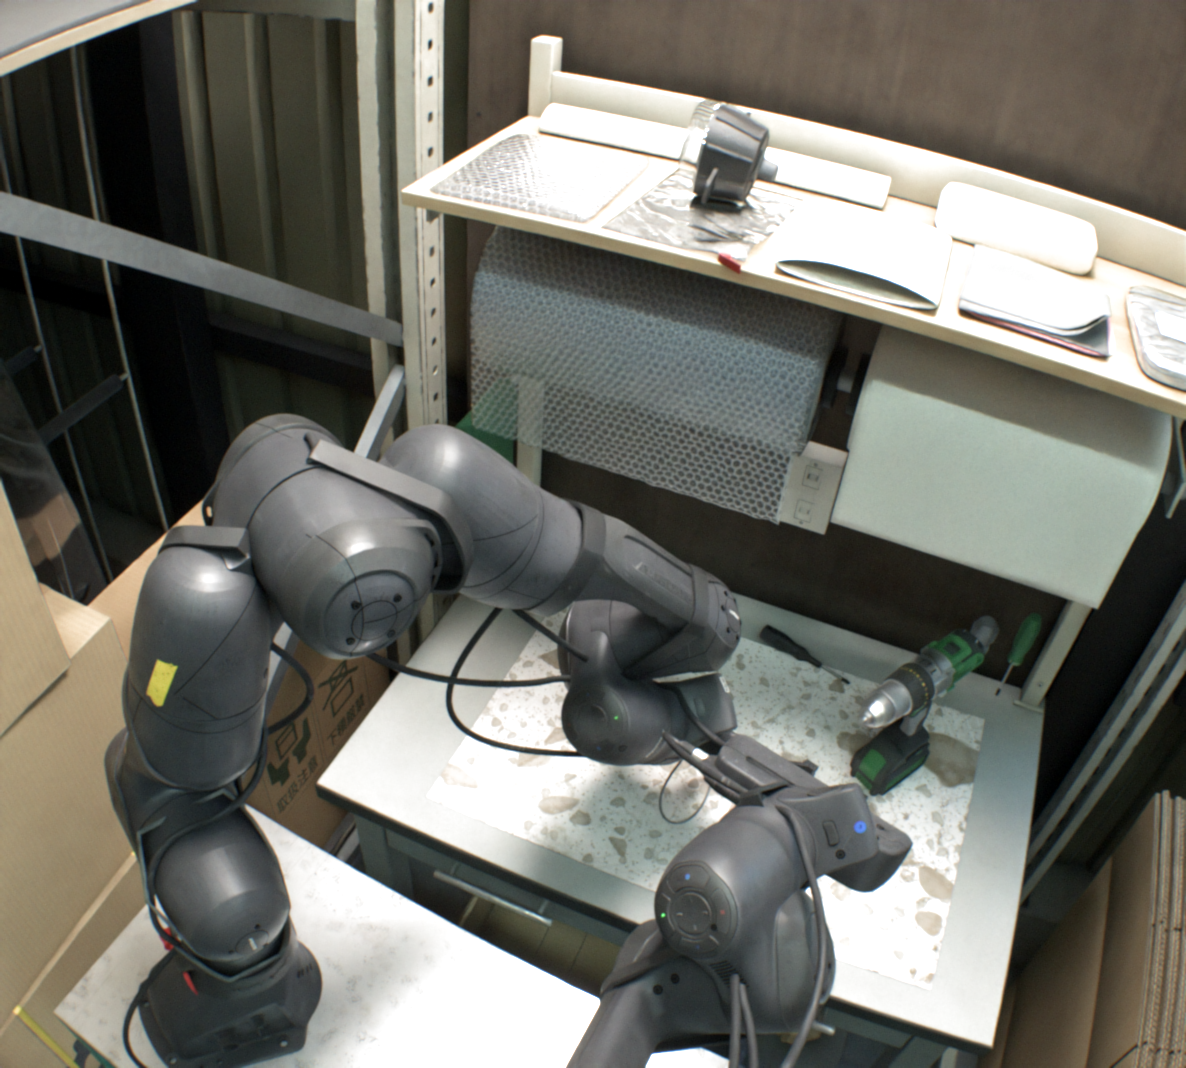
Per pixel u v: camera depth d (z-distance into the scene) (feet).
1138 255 3.318
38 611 3.343
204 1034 3.066
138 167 5.220
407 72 3.909
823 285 2.935
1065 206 3.336
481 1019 3.436
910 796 4.317
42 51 2.458
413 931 3.686
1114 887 4.539
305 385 6.383
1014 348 2.762
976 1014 3.518
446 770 4.267
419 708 4.518
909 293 2.923
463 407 5.731
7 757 3.367
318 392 6.374
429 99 4.084
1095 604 3.478
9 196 2.374
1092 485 3.213
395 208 4.639
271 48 4.935
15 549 3.150
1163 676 4.452
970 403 3.291
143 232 5.513
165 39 4.845
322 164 5.290
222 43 5.022
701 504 5.041
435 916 3.744
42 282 6.630
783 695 4.730
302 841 3.940
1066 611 4.374
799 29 3.474
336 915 3.703
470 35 3.991
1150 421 3.155
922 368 3.339
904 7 3.267
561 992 3.545
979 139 3.453
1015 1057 5.028
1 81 5.816
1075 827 5.063
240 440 2.407
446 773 4.255
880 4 3.295
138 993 2.826
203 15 4.948
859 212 3.341
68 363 7.431
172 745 2.303
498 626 4.946
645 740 3.125
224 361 6.567
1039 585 3.533
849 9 3.353
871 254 2.990
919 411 3.349
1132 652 4.547
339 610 2.104
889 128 3.572
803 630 5.074
